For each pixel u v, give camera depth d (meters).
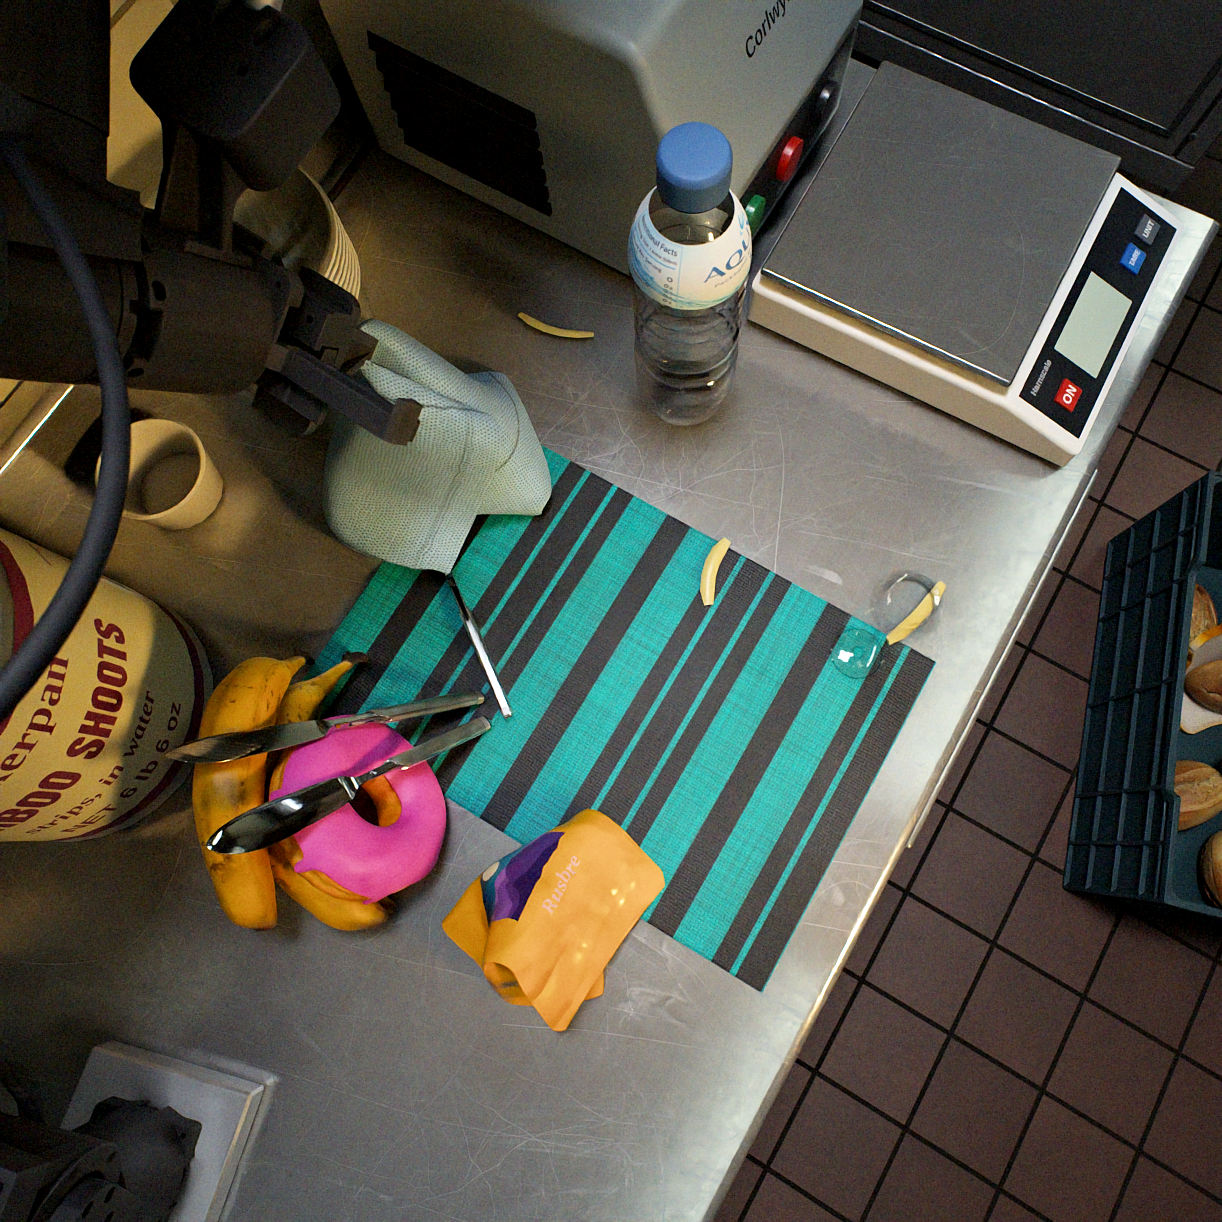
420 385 0.435
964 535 0.545
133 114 0.497
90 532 0.148
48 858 0.508
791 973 0.485
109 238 0.248
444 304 0.591
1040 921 1.338
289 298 0.315
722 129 0.472
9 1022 0.487
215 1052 0.481
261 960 0.492
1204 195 1.641
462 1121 0.471
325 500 0.521
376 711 0.467
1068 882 1.341
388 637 0.534
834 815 0.503
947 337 0.517
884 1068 1.292
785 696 0.520
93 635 0.420
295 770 0.426
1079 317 0.539
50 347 0.248
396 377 0.424
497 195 0.572
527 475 0.518
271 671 0.454
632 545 0.545
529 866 0.454
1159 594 1.272
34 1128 0.364
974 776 1.392
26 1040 0.485
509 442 0.500
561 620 0.534
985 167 0.545
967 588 0.537
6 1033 0.486
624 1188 0.461
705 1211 0.458
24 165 0.202
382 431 0.318
